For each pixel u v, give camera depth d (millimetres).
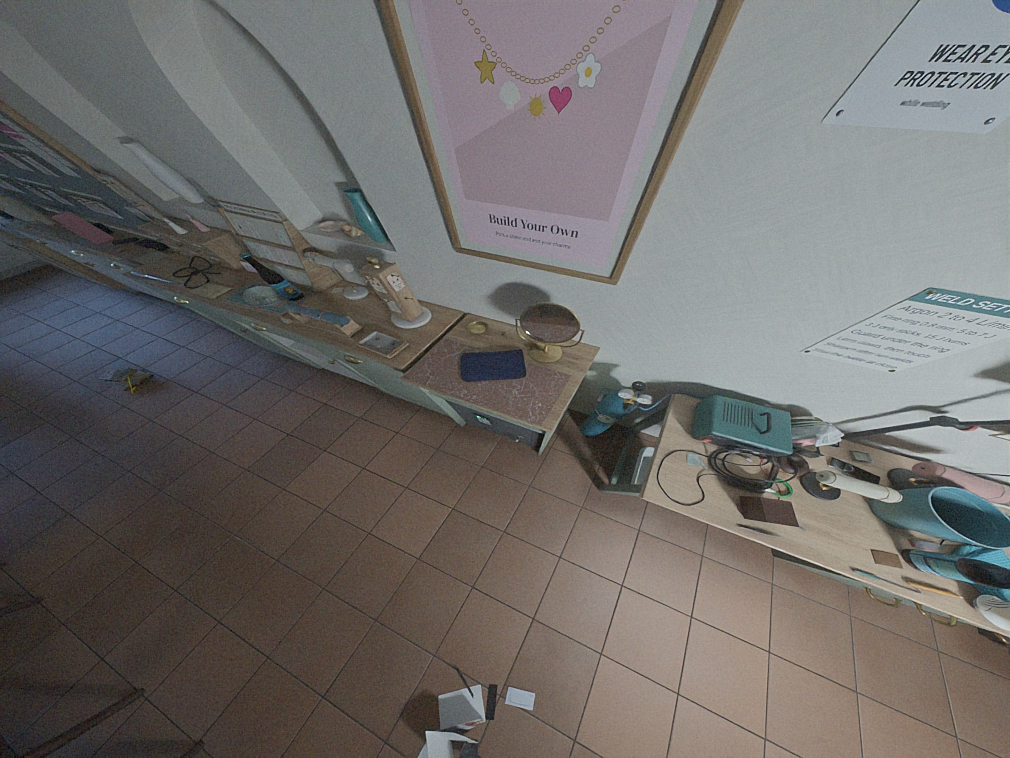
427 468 1609
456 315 1140
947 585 708
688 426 986
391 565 1328
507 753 987
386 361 993
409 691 1080
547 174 528
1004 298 453
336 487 1550
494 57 406
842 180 398
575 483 1548
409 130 559
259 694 1080
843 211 428
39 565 1344
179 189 1159
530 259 743
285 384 1988
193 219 1218
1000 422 605
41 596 1272
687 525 1416
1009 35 266
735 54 334
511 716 1039
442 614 1218
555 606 1230
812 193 422
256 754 992
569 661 1125
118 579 1307
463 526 1425
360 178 717
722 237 526
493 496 1512
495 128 490
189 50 651
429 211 733
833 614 1203
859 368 686
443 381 934
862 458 903
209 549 1377
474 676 1103
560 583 1279
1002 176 343
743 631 1173
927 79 302
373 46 456
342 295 1230
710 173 446
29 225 1936
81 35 635
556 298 866
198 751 989
